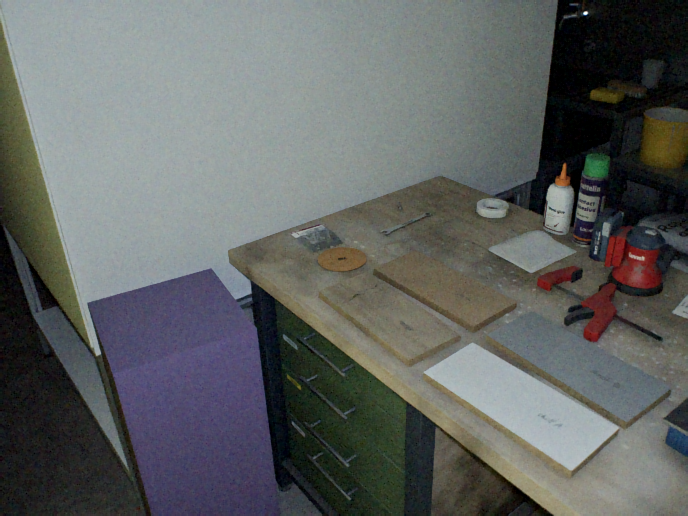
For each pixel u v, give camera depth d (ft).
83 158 4.616
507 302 4.578
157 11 4.548
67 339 8.200
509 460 3.367
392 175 6.641
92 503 6.844
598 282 4.880
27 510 6.782
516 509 6.599
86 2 4.238
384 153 6.453
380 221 5.939
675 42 9.913
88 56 4.375
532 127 7.833
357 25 5.664
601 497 3.135
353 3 5.551
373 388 4.740
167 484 4.712
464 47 6.592
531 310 4.582
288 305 4.916
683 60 9.905
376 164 6.442
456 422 3.631
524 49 7.193
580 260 5.183
